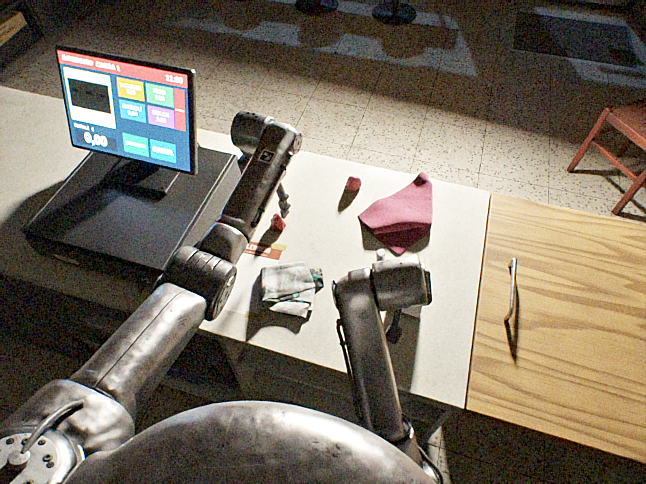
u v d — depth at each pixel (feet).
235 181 4.177
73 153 4.568
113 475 1.102
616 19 12.078
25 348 6.610
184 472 1.089
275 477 1.081
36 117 4.909
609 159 7.798
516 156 8.964
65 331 4.916
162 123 3.407
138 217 3.644
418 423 4.652
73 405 1.435
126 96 3.384
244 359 4.254
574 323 3.427
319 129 9.476
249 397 5.047
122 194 3.793
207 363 4.170
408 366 3.233
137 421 5.992
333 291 2.157
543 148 9.098
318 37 11.614
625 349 3.301
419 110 9.834
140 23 12.069
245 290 3.609
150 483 1.076
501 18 12.149
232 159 4.038
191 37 11.642
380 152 9.060
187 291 2.167
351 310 2.127
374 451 1.153
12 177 4.371
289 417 1.206
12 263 3.776
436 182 4.306
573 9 12.404
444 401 3.085
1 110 4.984
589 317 3.456
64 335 5.092
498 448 5.774
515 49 11.210
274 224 3.890
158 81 3.258
